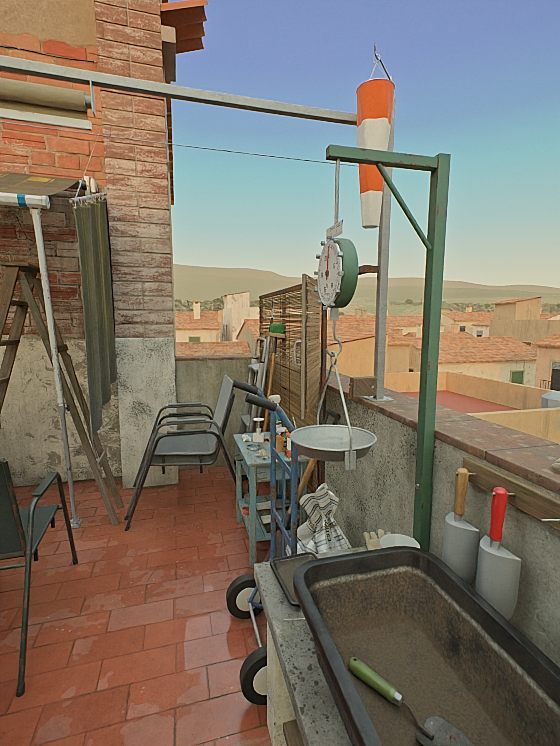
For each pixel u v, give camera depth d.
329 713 0.835
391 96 1.388
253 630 1.803
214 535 2.584
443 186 1.146
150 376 3.235
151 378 3.239
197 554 2.376
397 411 1.488
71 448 3.425
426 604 1.039
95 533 2.614
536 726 0.734
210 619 1.870
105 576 2.181
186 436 3.094
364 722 0.625
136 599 2.002
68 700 1.487
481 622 0.870
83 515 2.854
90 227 2.311
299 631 1.046
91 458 2.618
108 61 2.891
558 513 0.831
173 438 3.013
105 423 3.471
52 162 3.131
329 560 1.033
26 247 3.160
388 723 0.812
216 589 2.072
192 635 1.776
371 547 1.388
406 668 0.936
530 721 0.745
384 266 1.630
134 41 2.918
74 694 1.510
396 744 0.774
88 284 2.294
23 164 3.087
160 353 3.232
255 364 3.642
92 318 2.341
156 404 3.276
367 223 1.453
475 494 1.090
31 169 3.106
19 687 1.509
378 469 1.615
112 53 2.893
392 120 1.560
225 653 1.681
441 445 1.221
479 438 1.151
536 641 0.925
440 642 0.978
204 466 3.757
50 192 2.462
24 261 3.164
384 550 1.080
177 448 2.786
